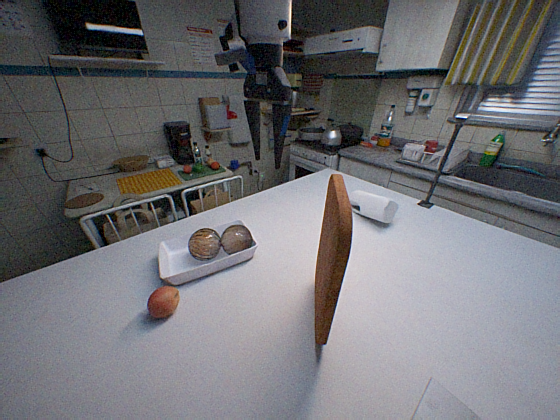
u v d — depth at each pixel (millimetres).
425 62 1330
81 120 1503
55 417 422
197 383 467
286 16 315
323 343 488
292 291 671
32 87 1314
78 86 1430
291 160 2087
